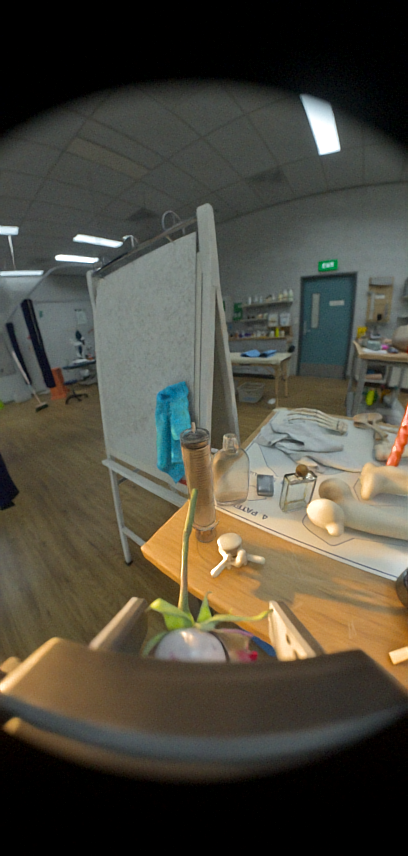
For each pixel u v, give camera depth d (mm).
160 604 92
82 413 3516
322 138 1448
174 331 455
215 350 508
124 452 714
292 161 1952
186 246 380
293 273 3591
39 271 4785
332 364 3979
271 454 464
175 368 480
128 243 4405
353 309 3263
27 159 1385
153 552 275
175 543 286
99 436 2546
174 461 449
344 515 244
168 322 459
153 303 472
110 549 1105
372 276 2842
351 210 2516
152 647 80
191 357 444
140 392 580
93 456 2101
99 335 646
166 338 474
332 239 2926
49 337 5759
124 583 922
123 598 854
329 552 241
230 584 226
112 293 558
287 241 3365
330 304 3522
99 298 603
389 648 132
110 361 638
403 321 2846
